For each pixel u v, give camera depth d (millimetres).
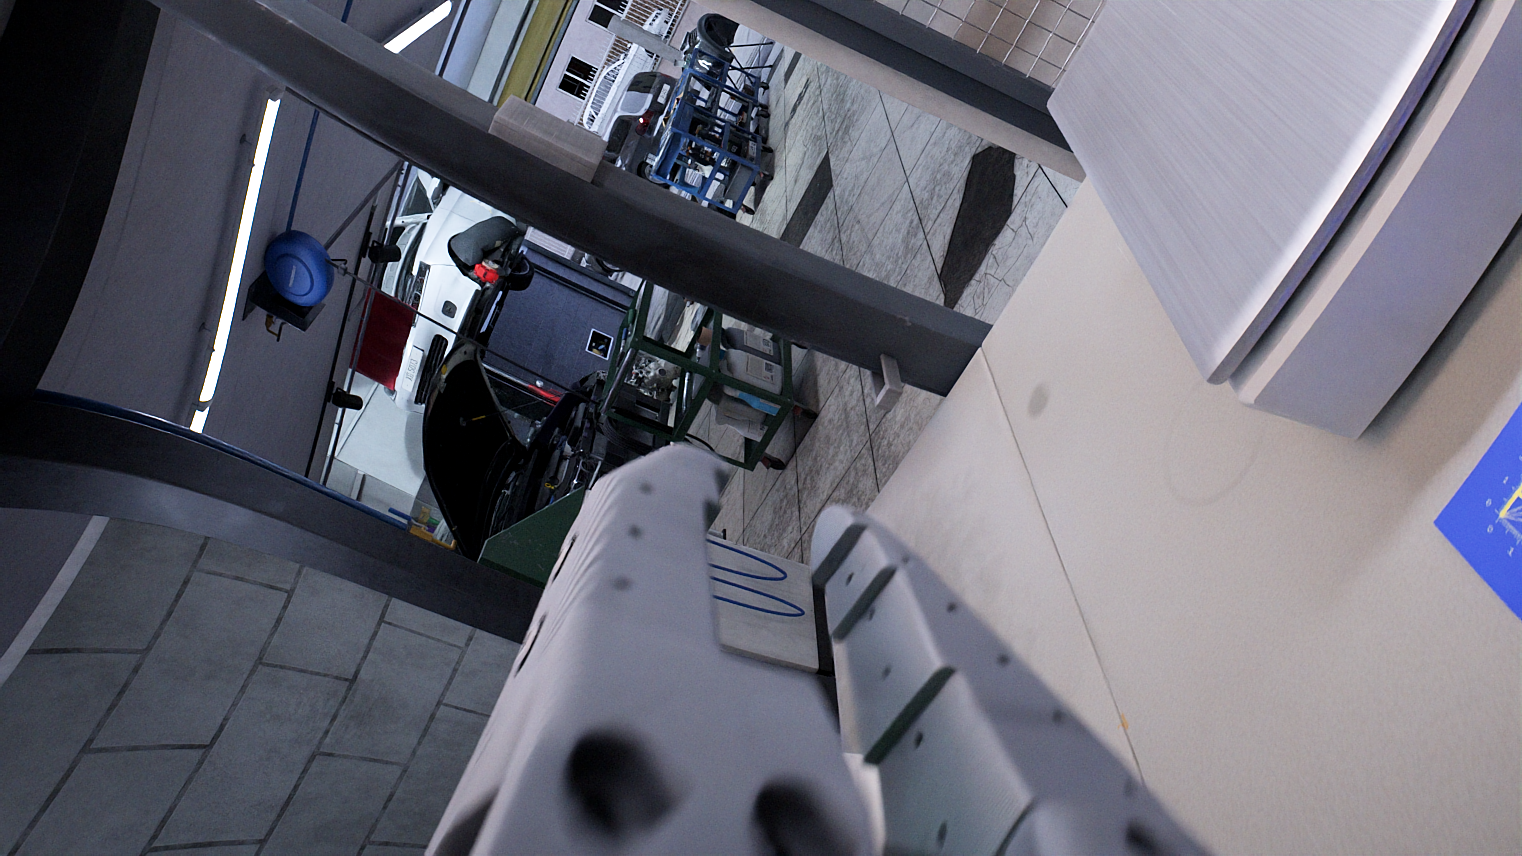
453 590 1840
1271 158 330
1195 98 399
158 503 1699
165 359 2661
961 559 555
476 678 1921
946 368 706
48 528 2522
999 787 63
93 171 1563
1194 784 297
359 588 1822
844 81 6723
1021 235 3016
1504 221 292
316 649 1846
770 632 2404
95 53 1468
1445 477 279
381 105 611
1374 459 316
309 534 1763
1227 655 320
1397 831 236
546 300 12206
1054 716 76
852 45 1698
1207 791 291
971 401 665
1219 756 294
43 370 1721
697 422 6033
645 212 651
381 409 8391
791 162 7154
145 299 2363
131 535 1718
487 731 58
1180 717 320
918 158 4378
